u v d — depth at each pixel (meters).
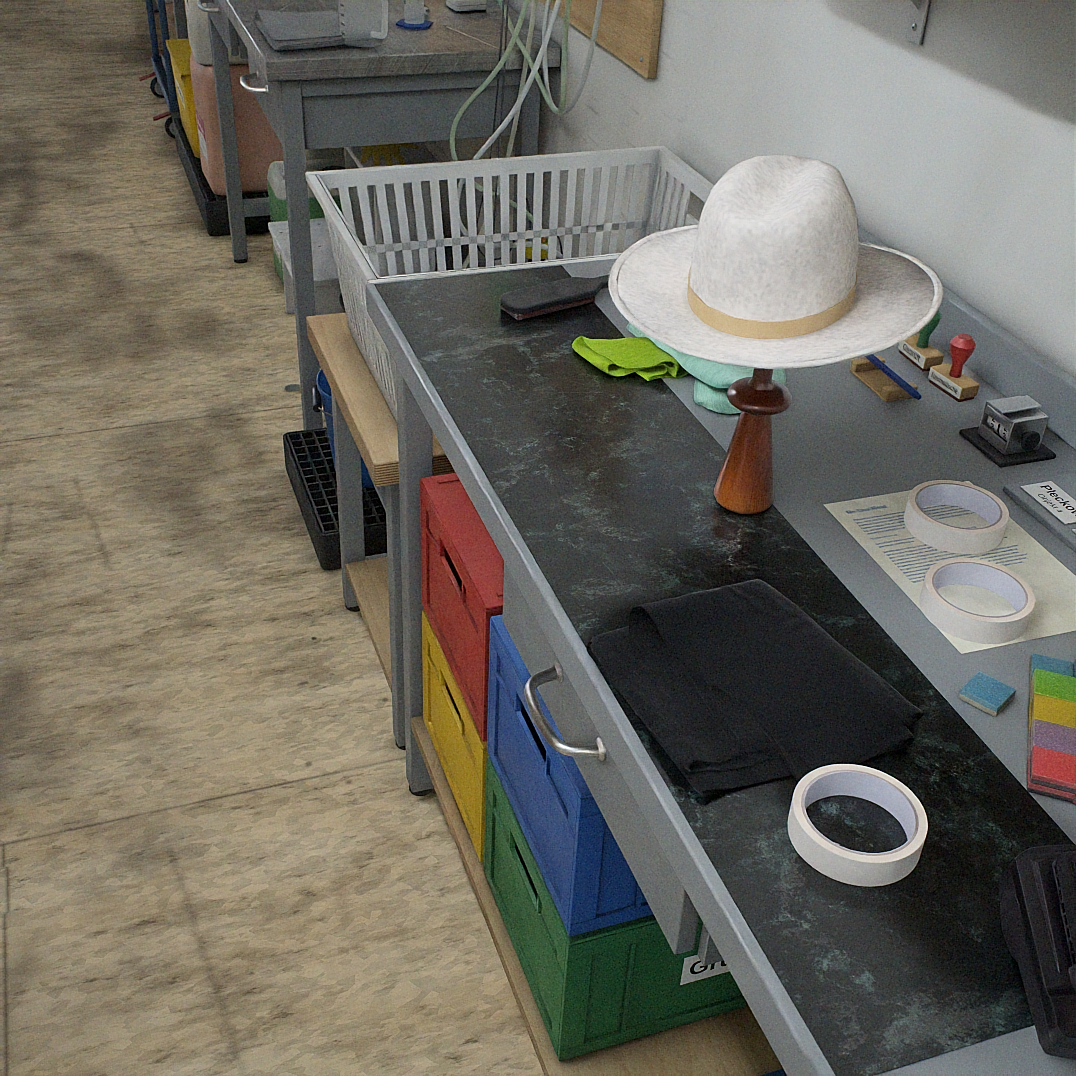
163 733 2.232
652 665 1.053
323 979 1.842
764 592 1.116
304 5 2.847
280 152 3.993
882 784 0.941
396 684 2.131
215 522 2.757
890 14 1.627
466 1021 1.796
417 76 2.627
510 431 1.375
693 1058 1.563
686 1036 1.587
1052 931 0.801
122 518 2.755
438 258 2.174
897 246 1.688
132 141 4.704
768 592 1.117
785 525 1.250
